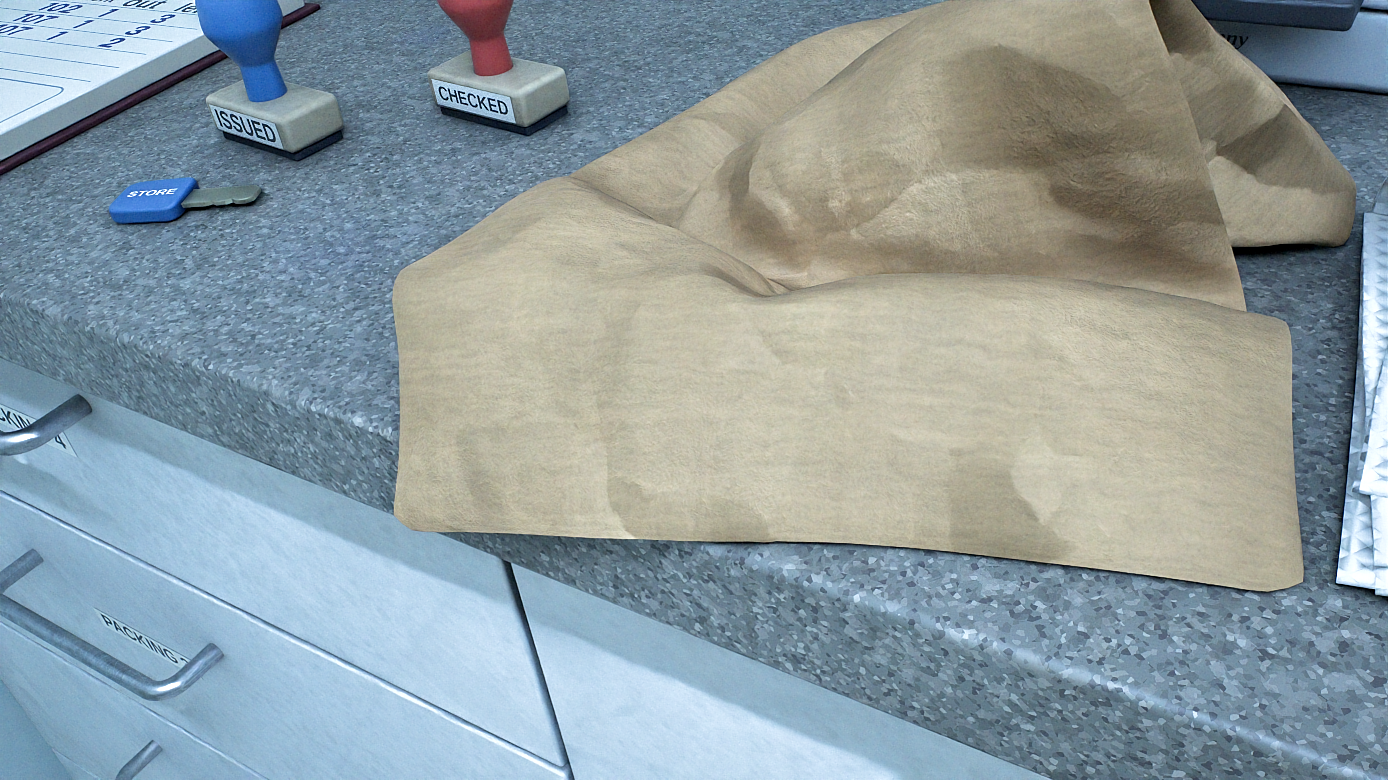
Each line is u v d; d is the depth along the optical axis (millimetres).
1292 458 264
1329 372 301
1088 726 242
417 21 600
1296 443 282
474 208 428
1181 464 257
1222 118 311
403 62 555
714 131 428
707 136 427
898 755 338
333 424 341
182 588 586
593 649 398
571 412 291
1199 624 243
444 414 308
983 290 281
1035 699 246
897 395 274
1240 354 274
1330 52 416
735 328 279
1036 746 255
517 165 452
